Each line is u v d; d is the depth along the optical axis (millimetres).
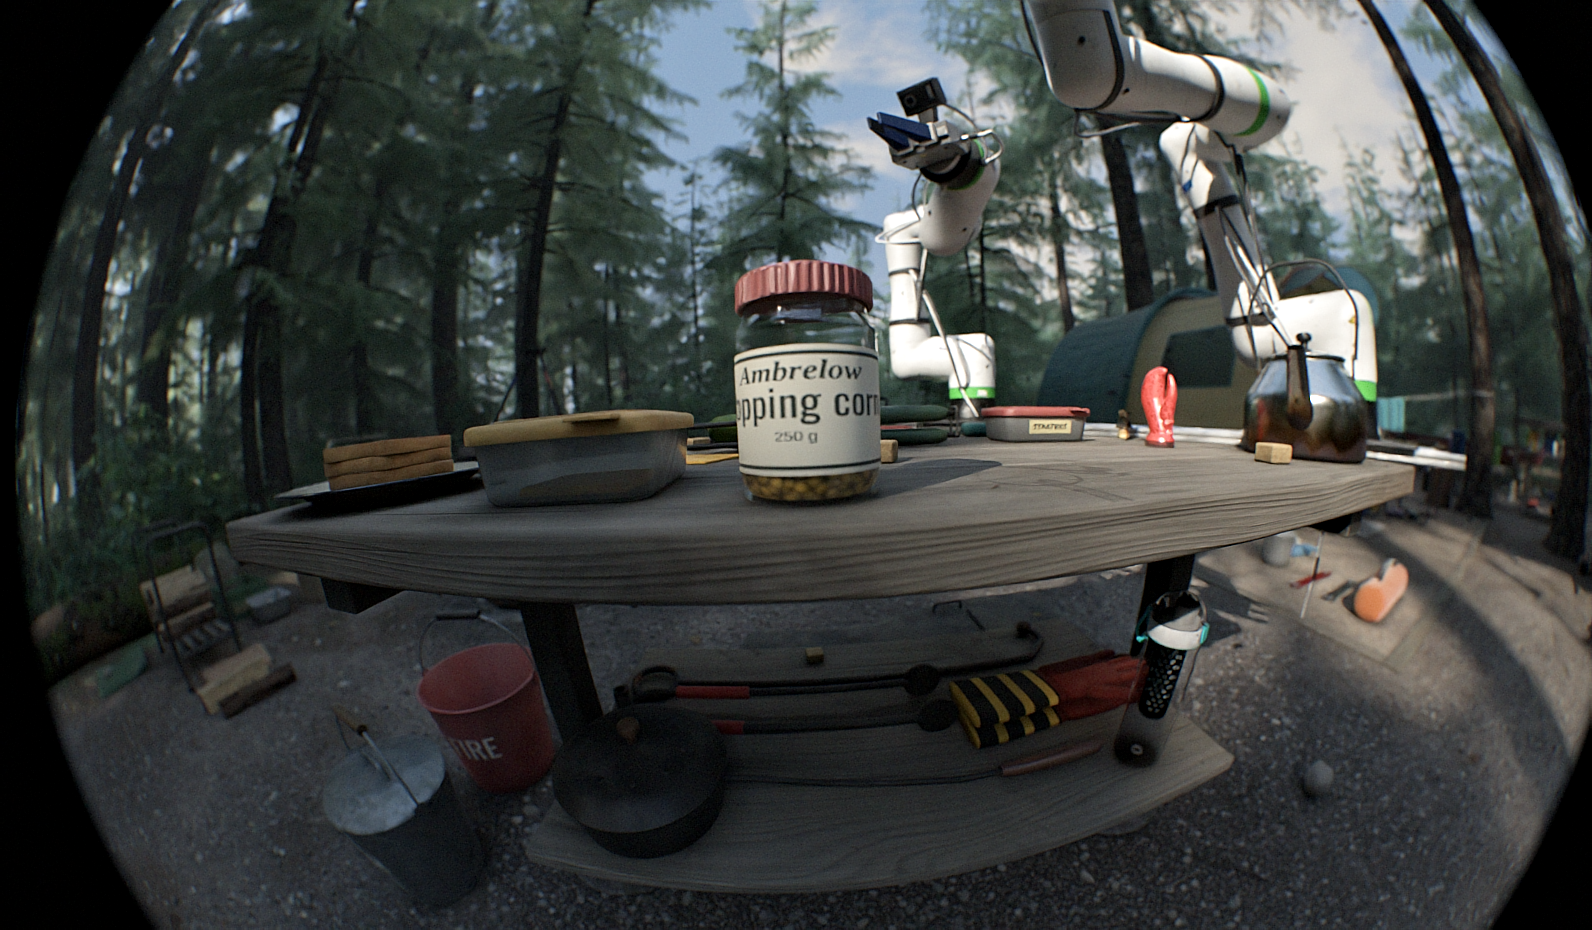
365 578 162
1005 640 766
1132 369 3062
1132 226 6105
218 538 1188
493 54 4182
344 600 190
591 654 1272
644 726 422
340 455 226
